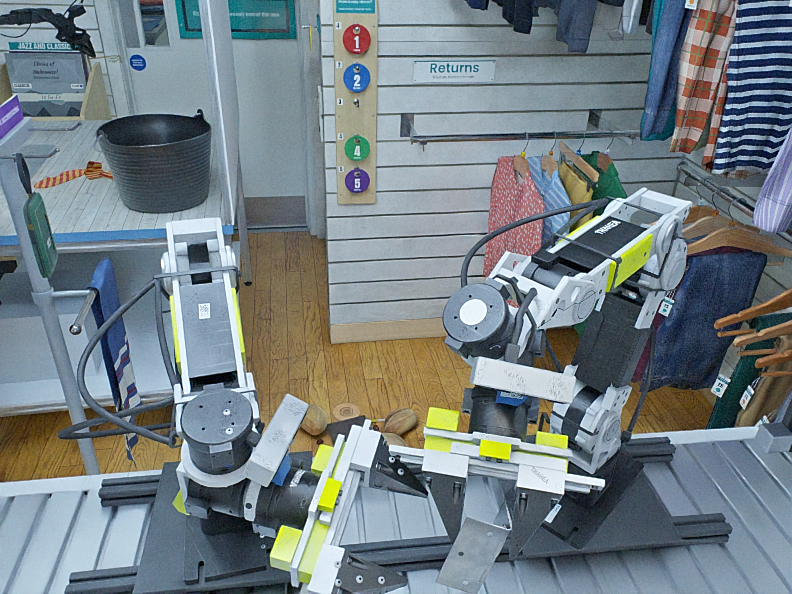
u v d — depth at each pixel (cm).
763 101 151.8
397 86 239.4
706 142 170.4
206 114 351.8
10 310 217.7
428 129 248.1
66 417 245.8
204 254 84.1
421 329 293.4
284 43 339.9
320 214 372.8
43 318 148.5
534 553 91.0
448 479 62.6
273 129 361.1
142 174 193.9
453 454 63.3
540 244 215.9
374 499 102.9
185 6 323.6
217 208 208.3
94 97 305.8
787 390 161.1
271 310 312.5
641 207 80.1
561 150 243.1
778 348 154.5
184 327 74.1
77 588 85.6
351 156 244.1
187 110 349.3
